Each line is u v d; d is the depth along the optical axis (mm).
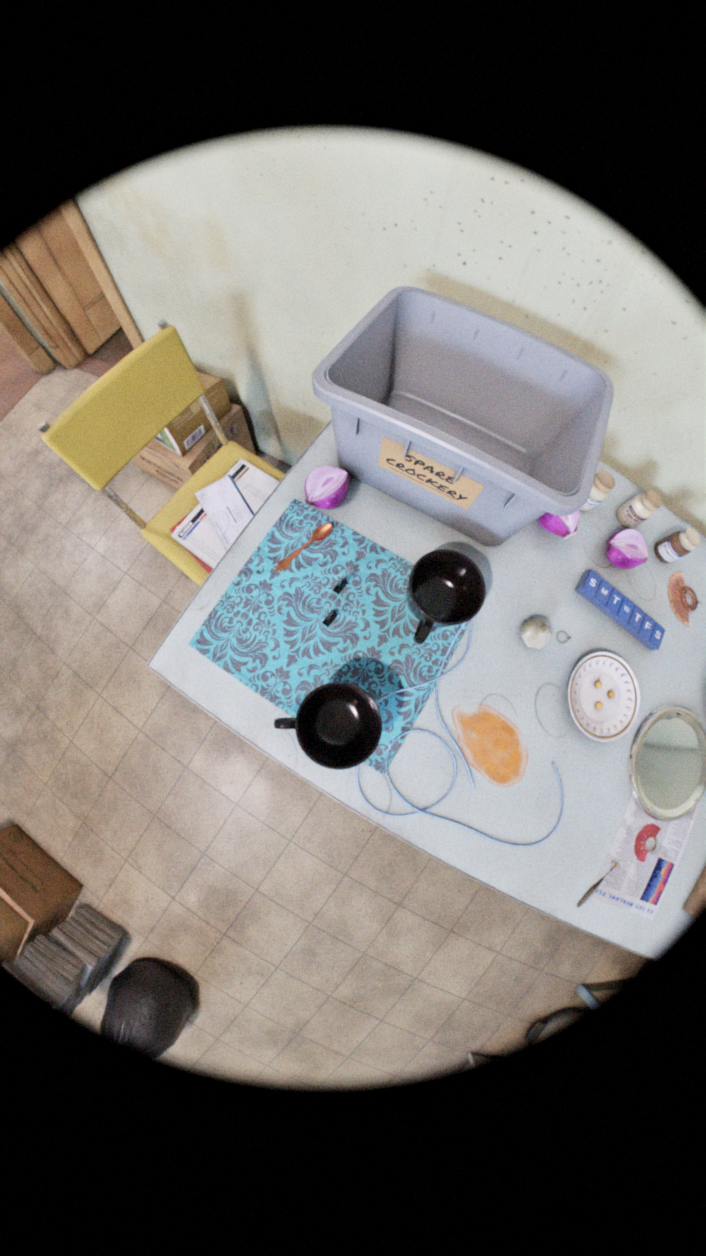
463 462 380
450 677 505
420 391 612
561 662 505
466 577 493
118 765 1177
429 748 481
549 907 412
